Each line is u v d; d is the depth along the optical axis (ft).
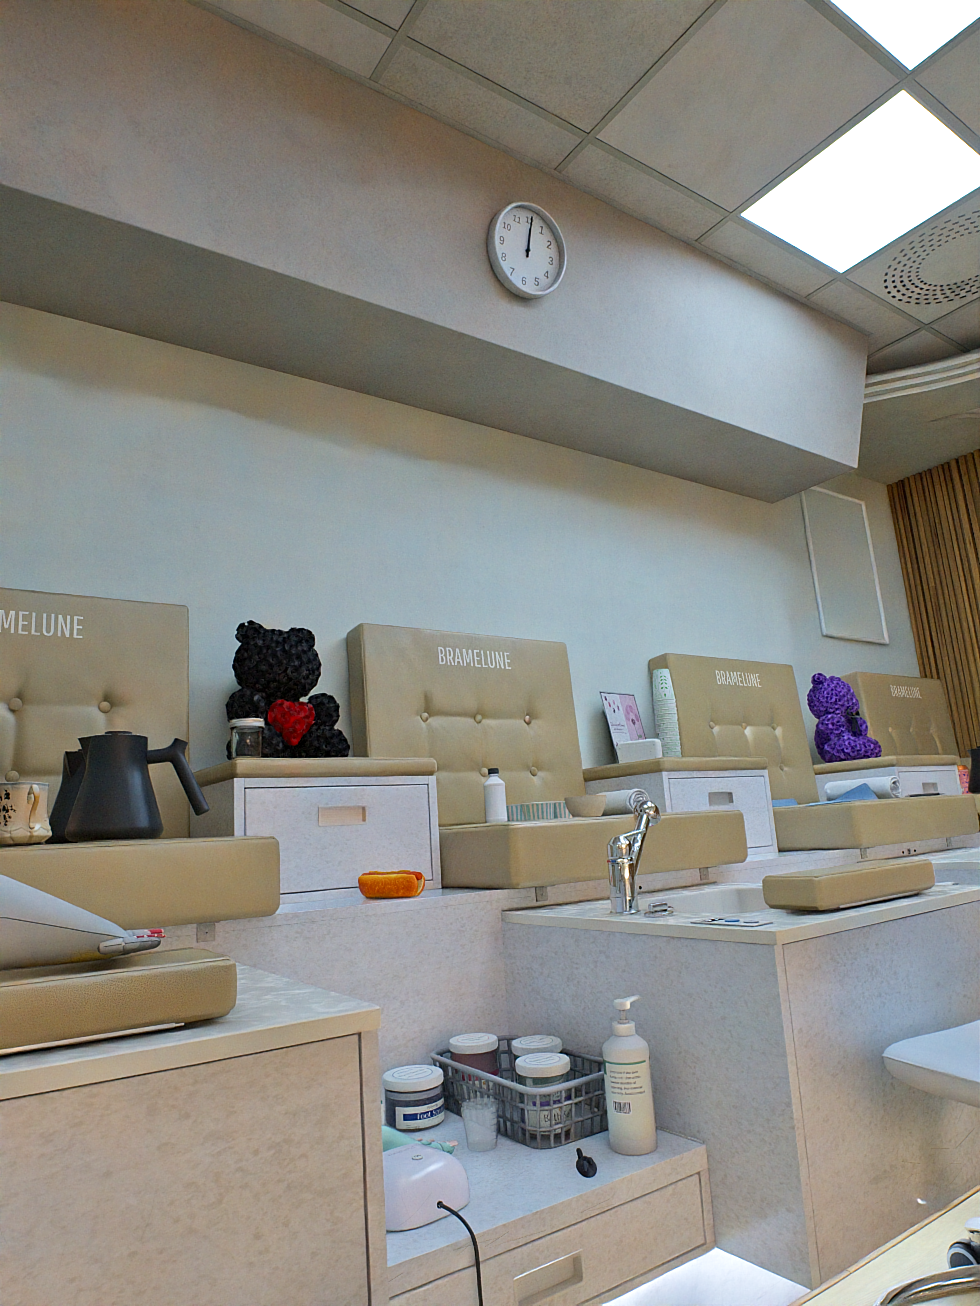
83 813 4.322
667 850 6.077
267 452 7.613
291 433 7.797
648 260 8.609
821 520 13.062
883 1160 3.802
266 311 6.940
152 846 4.120
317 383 8.077
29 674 5.762
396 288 7.036
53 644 5.900
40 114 5.470
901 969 4.188
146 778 4.554
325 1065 2.462
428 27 6.294
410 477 8.466
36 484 6.417
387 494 8.263
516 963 5.228
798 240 8.958
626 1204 3.571
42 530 6.372
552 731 8.266
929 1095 4.106
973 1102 3.323
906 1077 3.591
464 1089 4.598
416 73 6.688
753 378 9.640
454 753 7.547
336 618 7.651
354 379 8.076
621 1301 3.578
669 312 8.823
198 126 6.046
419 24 6.265
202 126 6.062
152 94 5.852
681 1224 3.710
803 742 10.537
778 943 3.667
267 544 7.419
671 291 8.820
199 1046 2.258
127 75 5.750
